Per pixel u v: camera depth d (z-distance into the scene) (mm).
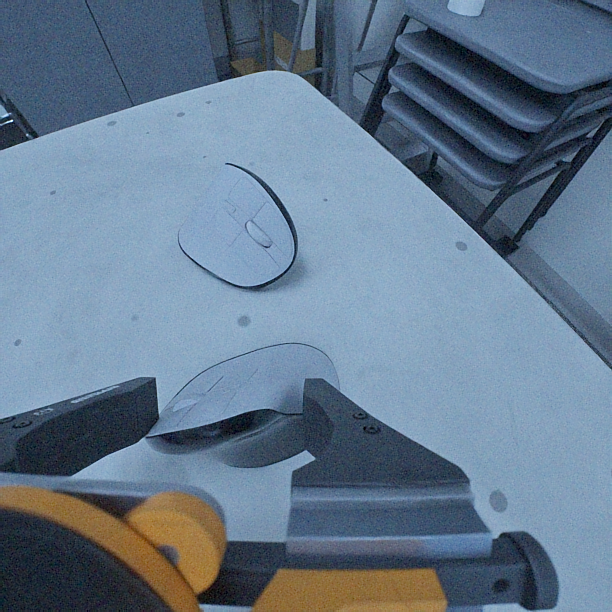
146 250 233
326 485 64
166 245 236
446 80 530
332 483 64
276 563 52
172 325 204
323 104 339
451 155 607
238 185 181
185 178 273
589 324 994
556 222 950
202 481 160
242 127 313
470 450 171
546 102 474
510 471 166
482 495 160
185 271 224
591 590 139
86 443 107
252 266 204
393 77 634
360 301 217
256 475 163
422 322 210
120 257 229
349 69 867
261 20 1532
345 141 305
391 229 250
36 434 88
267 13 1127
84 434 106
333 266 230
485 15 506
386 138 1475
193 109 329
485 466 167
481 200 1172
